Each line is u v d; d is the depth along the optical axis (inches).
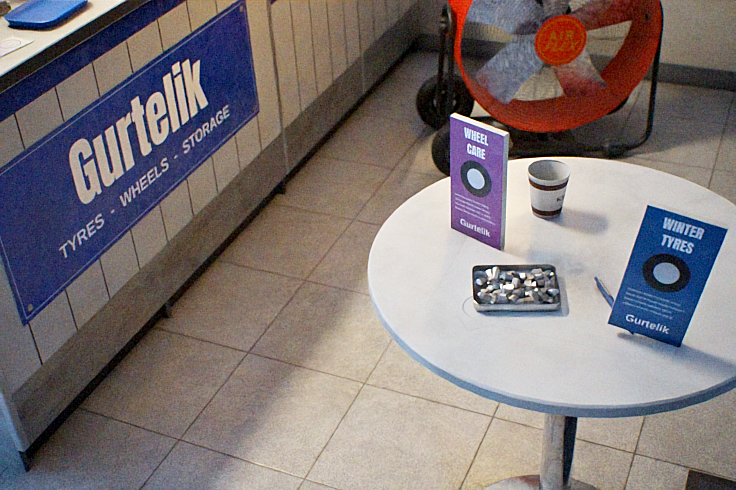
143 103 91.05
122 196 90.85
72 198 84.18
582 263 59.44
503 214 59.53
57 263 83.99
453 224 63.03
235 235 115.97
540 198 62.65
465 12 114.73
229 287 108.26
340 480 84.16
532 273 58.12
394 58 147.92
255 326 102.33
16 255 78.98
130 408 93.06
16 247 78.80
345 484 83.76
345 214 119.31
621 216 63.46
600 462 84.10
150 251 97.13
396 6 144.73
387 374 95.03
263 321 102.94
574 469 83.63
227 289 107.98
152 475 85.82
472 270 58.70
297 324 102.21
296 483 84.16
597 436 86.64
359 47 135.07
